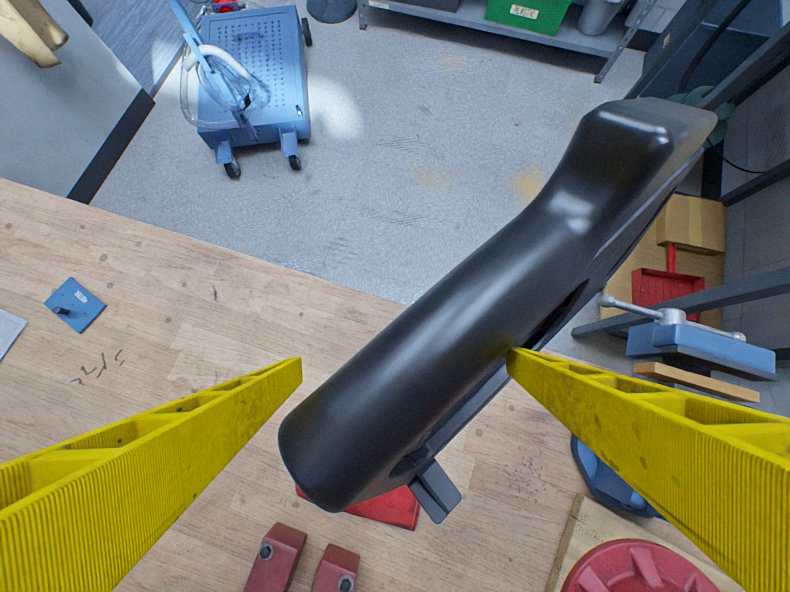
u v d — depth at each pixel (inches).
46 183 53.38
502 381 6.83
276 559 13.34
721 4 57.89
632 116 2.90
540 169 61.45
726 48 54.28
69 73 51.91
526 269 3.10
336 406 2.80
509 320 3.02
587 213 3.32
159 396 16.73
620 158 3.02
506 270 3.09
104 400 16.72
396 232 58.21
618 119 2.94
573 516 14.64
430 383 2.79
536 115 64.99
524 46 70.18
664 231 47.30
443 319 2.93
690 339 12.36
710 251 46.68
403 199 60.08
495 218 58.70
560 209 3.44
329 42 71.34
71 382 17.00
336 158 62.82
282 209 59.86
